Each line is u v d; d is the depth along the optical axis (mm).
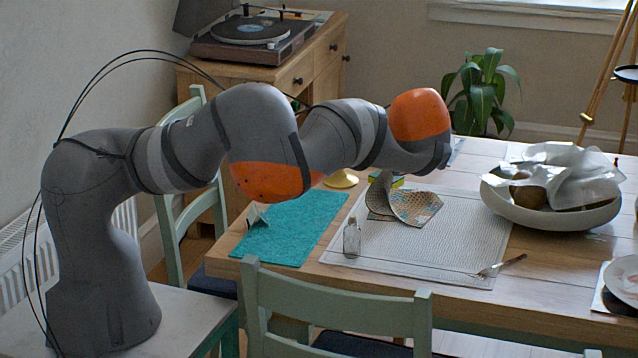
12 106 2633
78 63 2930
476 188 2467
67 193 1836
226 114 1698
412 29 4426
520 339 2068
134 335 2006
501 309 1961
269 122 1671
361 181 2506
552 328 1942
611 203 2201
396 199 2356
